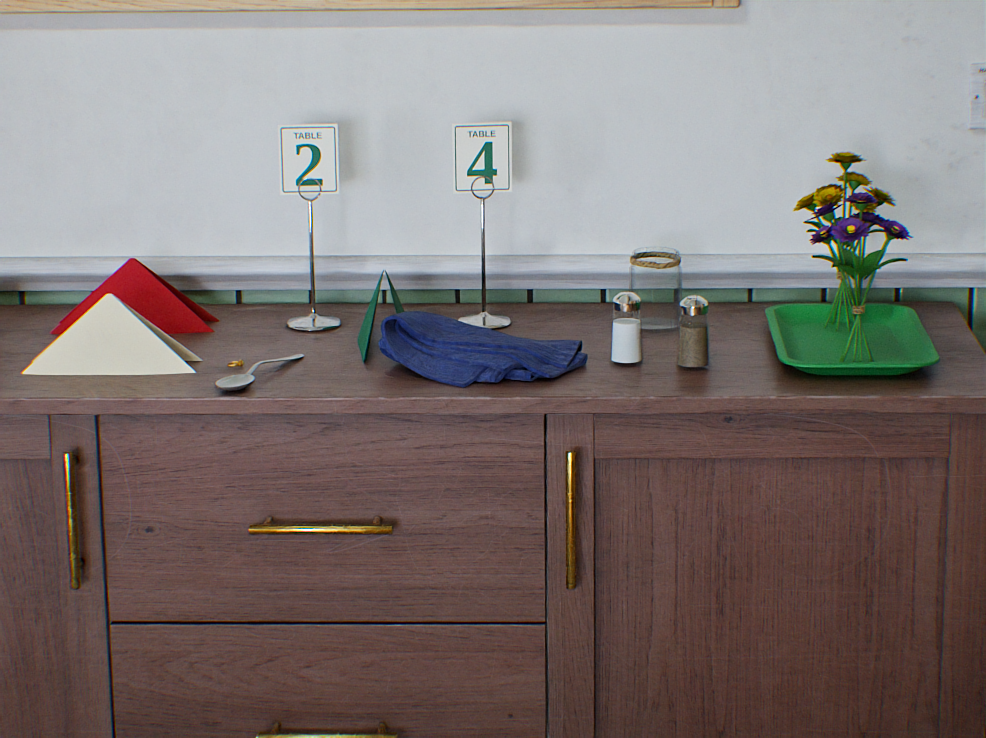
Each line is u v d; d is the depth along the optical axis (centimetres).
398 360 303.6
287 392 296.9
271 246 339.9
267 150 336.4
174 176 337.8
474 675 304.5
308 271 337.7
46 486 300.8
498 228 338.2
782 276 336.5
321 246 339.7
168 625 304.1
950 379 299.0
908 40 329.9
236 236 339.7
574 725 305.8
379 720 306.5
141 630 304.4
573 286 338.6
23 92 335.5
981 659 301.9
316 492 299.1
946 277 336.1
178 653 305.0
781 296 338.7
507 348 303.8
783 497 298.2
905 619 301.7
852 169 334.6
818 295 338.5
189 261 338.3
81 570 302.6
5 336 323.9
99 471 299.8
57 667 306.9
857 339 315.9
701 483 298.1
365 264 337.4
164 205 338.9
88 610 304.0
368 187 337.3
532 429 296.2
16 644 306.3
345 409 295.0
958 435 294.7
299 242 339.6
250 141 336.2
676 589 301.7
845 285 301.1
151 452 298.4
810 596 301.4
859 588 300.9
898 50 330.2
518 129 334.6
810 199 316.6
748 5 329.3
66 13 332.5
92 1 329.6
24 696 308.0
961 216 335.7
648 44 331.1
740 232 337.3
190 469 298.8
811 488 297.8
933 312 330.4
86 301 324.8
